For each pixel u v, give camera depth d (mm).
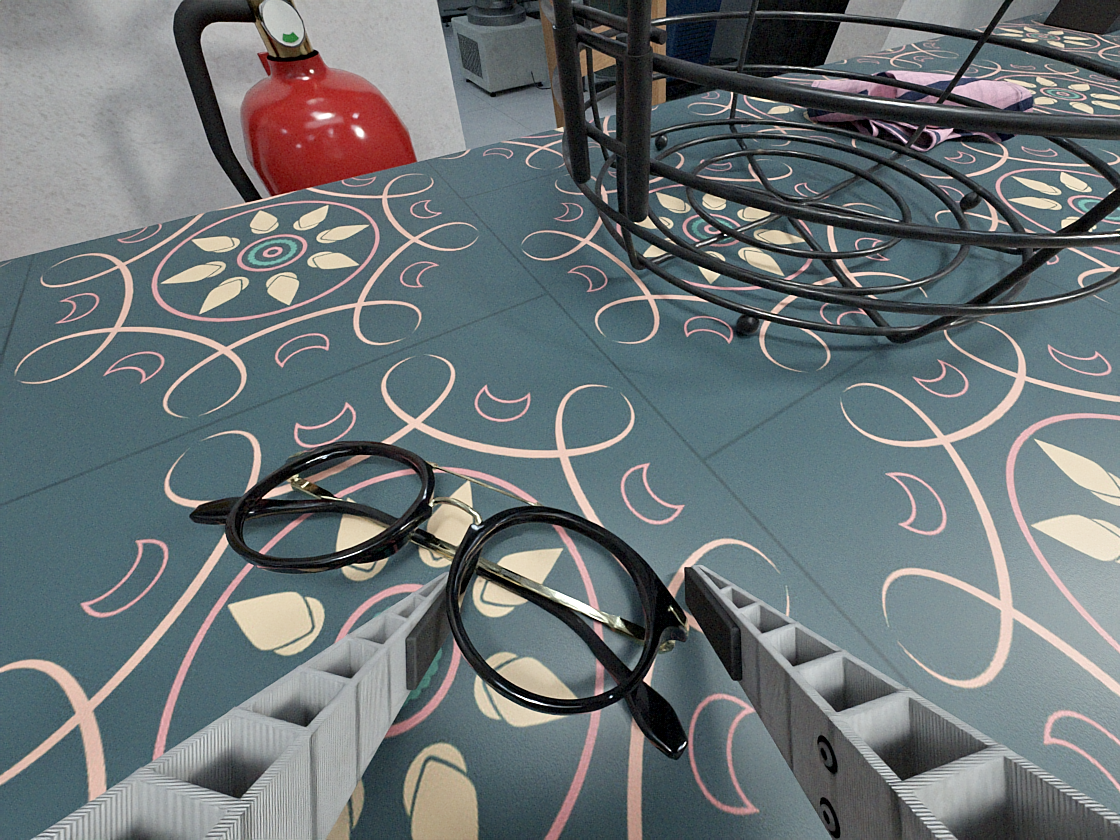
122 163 373
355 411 152
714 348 172
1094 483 134
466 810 88
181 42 284
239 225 230
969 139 303
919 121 87
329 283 198
